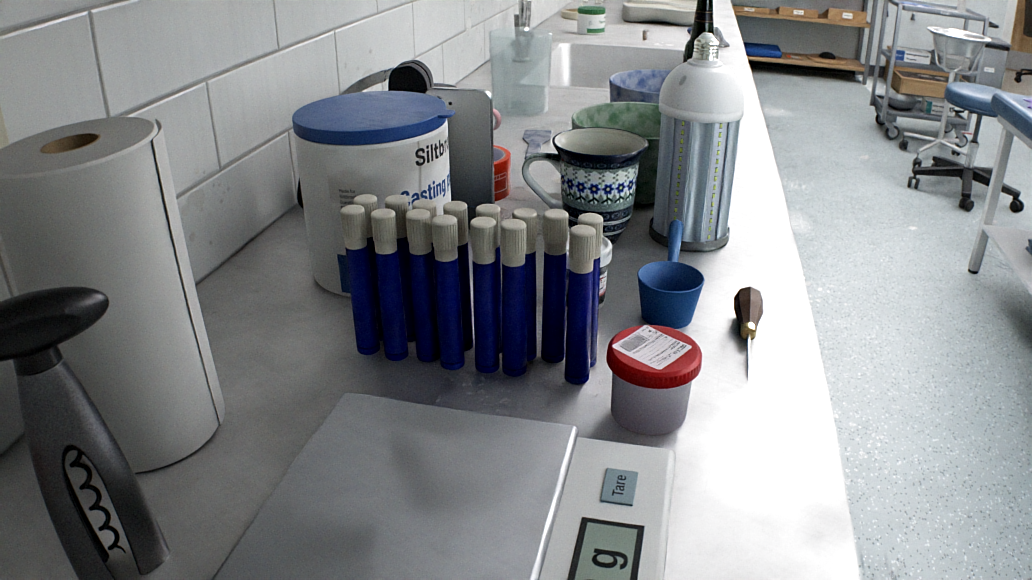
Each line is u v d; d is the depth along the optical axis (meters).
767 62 6.143
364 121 0.662
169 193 0.461
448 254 0.562
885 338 2.299
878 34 5.795
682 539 0.447
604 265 0.673
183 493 0.477
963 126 4.116
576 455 0.470
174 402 0.488
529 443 0.463
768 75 5.798
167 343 0.472
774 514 0.462
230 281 0.752
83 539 0.378
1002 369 2.120
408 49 1.242
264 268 0.778
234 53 0.757
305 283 0.747
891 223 3.137
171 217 0.463
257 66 0.805
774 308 0.699
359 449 0.457
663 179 0.809
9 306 0.317
